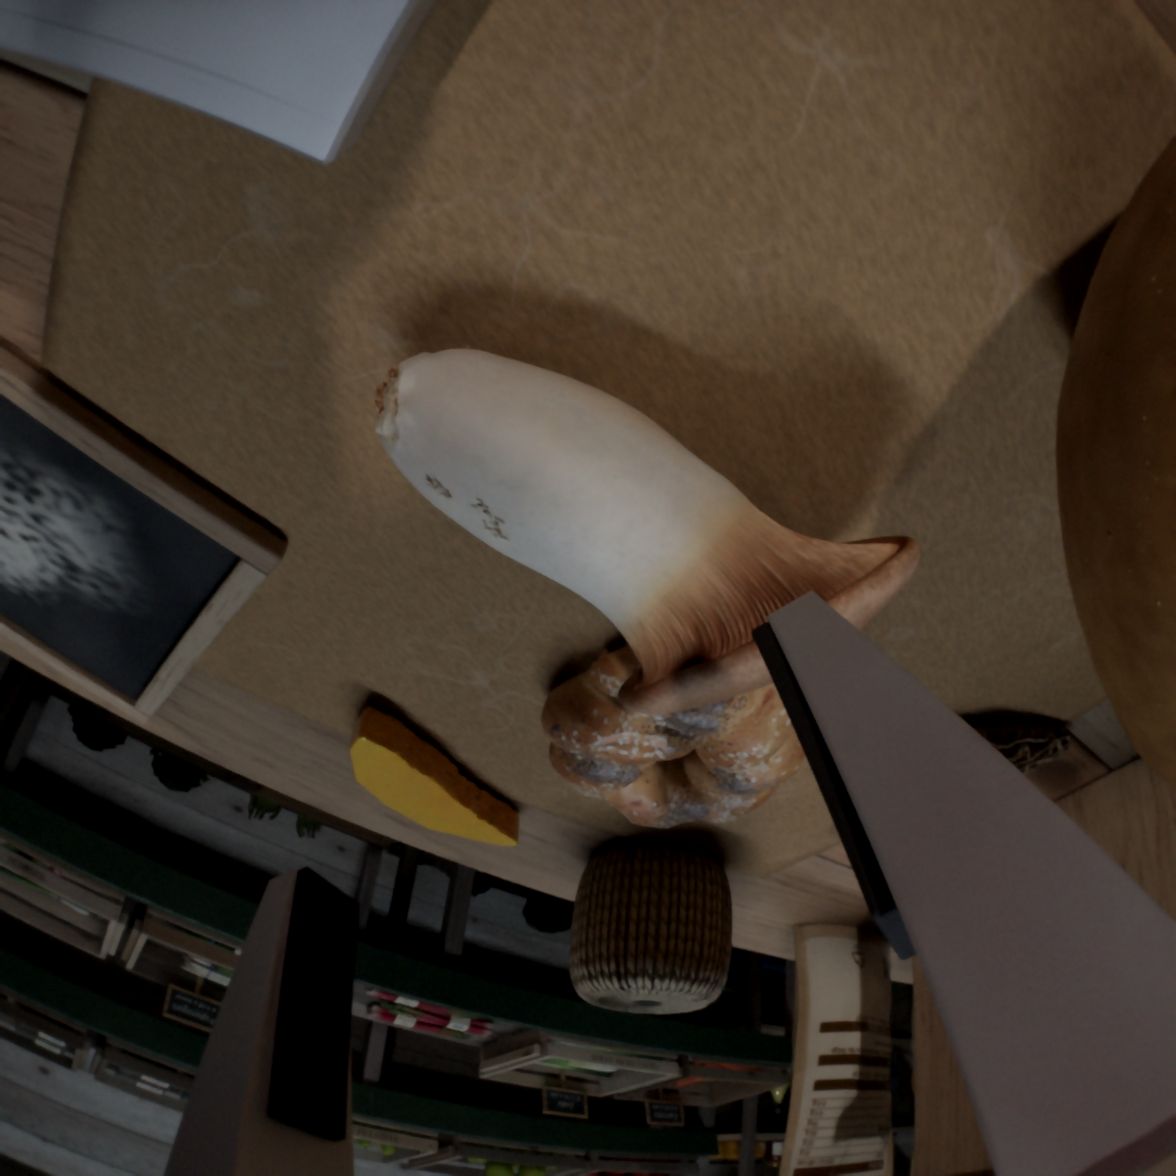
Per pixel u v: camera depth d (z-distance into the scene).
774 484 0.188
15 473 0.200
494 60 0.116
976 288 0.139
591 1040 1.535
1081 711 0.248
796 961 0.421
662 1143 1.801
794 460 0.181
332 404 0.181
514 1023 1.447
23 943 1.437
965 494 0.181
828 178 0.128
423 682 0.267
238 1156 0.052
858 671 0.059
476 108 0.124
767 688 0.223
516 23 0.110
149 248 0.147
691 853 0.344
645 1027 1.616
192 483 0.201
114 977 1.554
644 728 0.230
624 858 0.344
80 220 0.140
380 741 0.272
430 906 2.231
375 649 0.256
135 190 0.136
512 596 0.229
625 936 0.316
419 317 0.161
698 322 0.156
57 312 0.160
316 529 0.215
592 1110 2.133
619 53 0.114
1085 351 0.089
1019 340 0.147
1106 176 0.112
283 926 0.077
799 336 0.156
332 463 0.195
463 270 0.152
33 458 0.195
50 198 0.135
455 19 0.110
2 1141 1.098
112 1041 1.205
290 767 0.334
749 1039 1.761
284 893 0.082
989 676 0.237
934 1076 0.278
